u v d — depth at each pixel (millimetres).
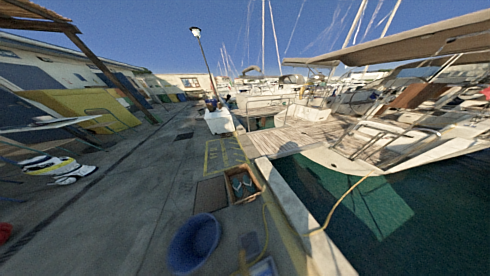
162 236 723
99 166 1410
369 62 2464
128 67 4882
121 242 701
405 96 1230
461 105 1564
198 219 712
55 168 1066
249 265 588
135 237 723
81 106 2017
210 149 1685
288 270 572
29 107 1813
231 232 729
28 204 965
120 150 1760
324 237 622
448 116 1680
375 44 1224
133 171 1301
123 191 1052
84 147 1898
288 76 6860
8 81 2130
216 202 915
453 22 829
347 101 3128
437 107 1071
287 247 652
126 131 2540
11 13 1334
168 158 1512
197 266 475
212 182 1105
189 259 575
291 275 557
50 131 2108
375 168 1172
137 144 1928
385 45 1782
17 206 952
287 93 5746
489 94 745
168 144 1885
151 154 1621
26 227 801
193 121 3069
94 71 3833
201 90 7548
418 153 1272
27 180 1231
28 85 2355
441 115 1812
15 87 2189
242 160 1415
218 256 629
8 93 1648
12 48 2312
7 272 602
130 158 1547
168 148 1762
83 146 1934
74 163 1192
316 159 1990
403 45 1700
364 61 2388
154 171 1288
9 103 1709
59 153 1744
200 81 7144
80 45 1613
